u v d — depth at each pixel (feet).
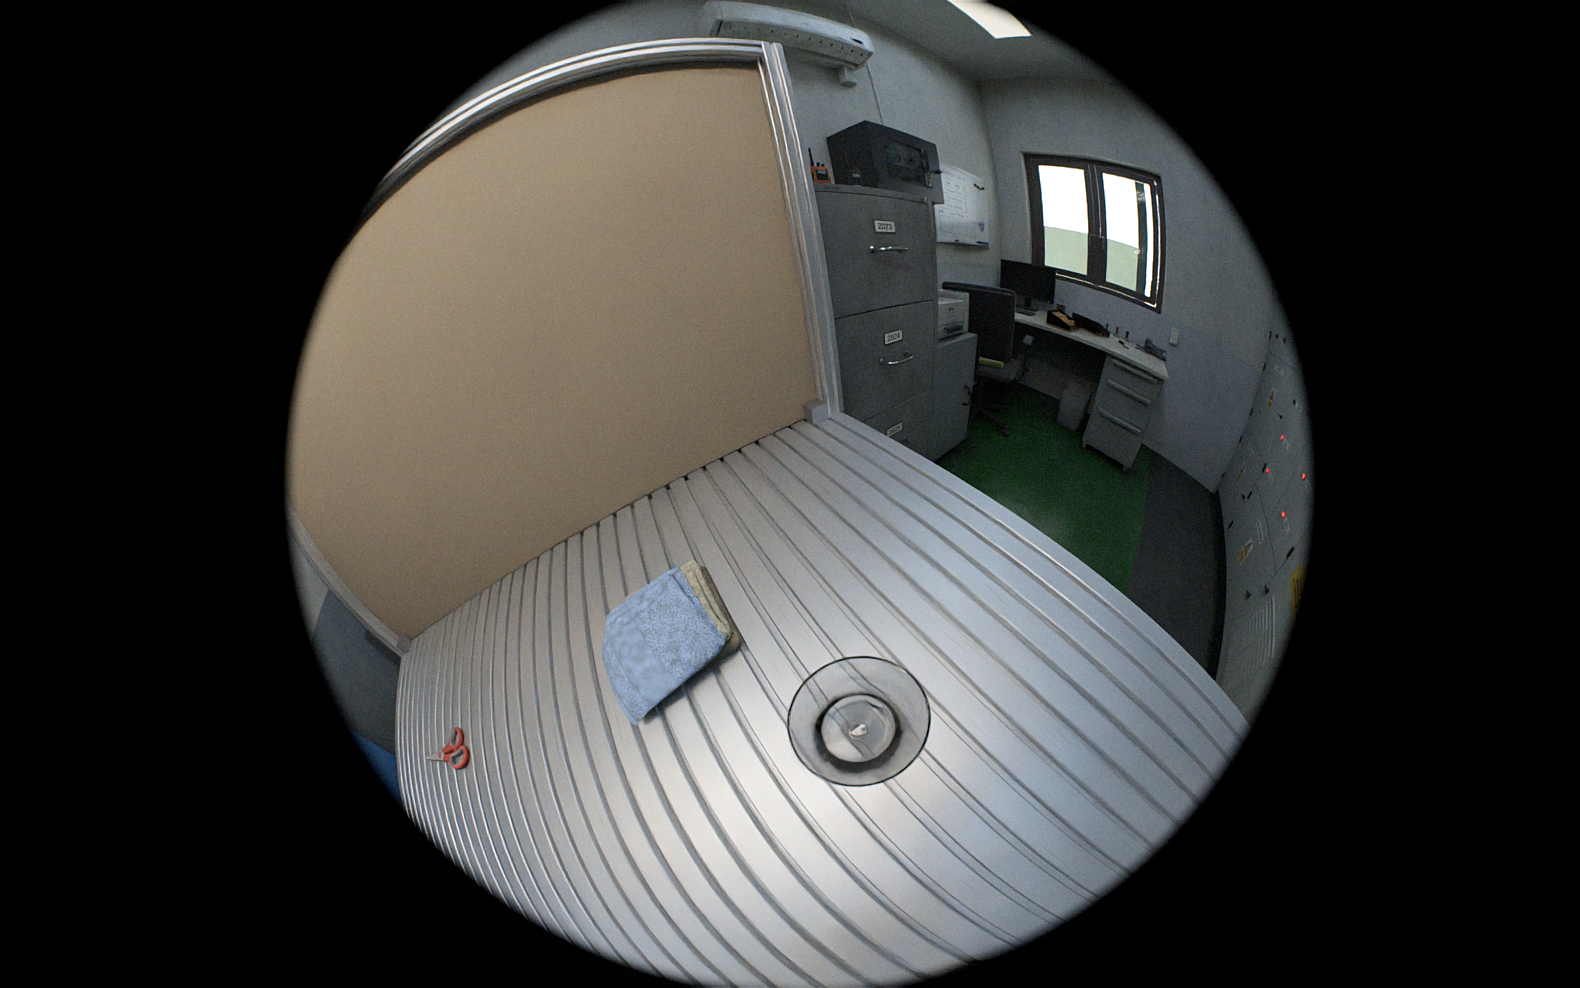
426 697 0.568
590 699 0.832
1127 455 4.032
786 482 1.661
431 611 1.008
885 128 2.171
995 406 6.311
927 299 2.608
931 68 1.796
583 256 0.947
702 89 0.617
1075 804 0.284
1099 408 4.302
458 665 0.832
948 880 0.253
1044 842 0.230
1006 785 0.454
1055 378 6.581
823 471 1.692
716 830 0.489
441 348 0.683
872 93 2.186
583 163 0.645
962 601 0.982
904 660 0.870
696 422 1.744
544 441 1.269
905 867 0.342
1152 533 3.047
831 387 1.988
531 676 0.879
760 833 0.482
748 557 1.313
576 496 1.513
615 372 1.342
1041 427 5.907
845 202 1.680
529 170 0.499
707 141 0.869
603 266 1.031
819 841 0.453
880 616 1.012
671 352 1.458
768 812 0.540
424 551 0.918
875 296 2.282
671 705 0.834
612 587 1.266
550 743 0.650
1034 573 0.979
